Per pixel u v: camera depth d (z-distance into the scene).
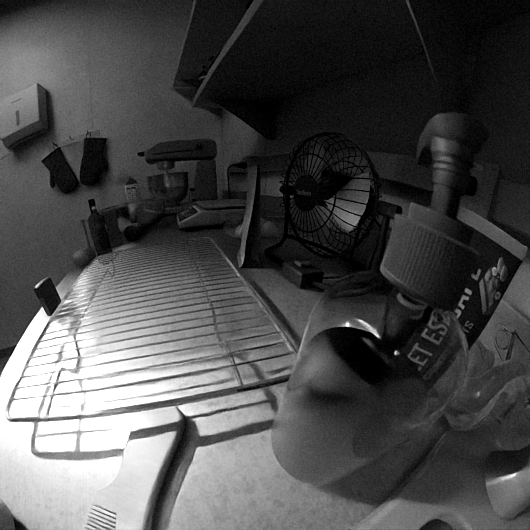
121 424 0.150
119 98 0.609
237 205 0.573
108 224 0.490
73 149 0.749
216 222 0.597
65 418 0.124
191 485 0.116
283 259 0.394
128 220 0.612
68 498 0.101
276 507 0.103
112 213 0.476
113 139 0.797
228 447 0.136
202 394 0.139
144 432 0.136
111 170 0.929
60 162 0.747
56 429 0.142
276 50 0.136
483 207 0.094
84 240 1.164
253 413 0.156
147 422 0.142
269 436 0.141
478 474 0.056
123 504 0.098
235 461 0.128
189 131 0.882
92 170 0.860
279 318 0.245
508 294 0.108
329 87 0.227
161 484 0.111
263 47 0.132
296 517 0.096
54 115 0.528
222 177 1.134
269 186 0.706
